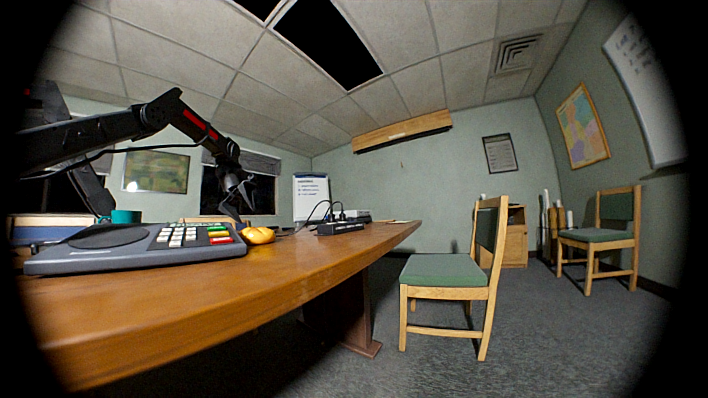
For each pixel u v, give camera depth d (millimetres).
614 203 496
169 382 314
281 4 699
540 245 1424
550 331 446
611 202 525
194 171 1881
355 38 1077
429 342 712
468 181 2076
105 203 196
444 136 2277
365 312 731
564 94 853
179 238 175
